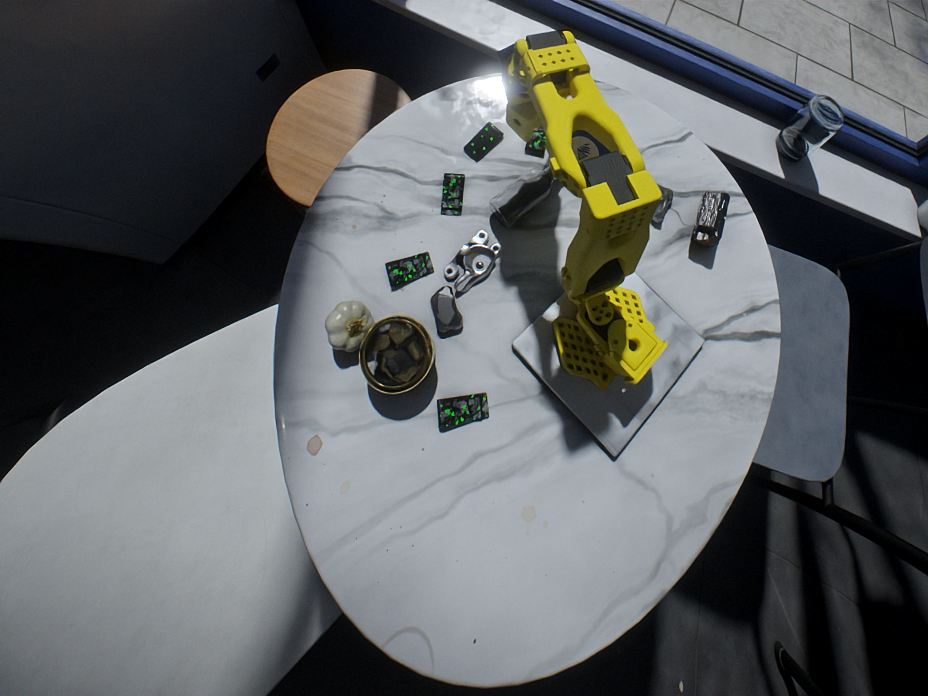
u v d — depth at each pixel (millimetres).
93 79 633
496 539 324
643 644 743
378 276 436
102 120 666
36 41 561
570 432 385
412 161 524
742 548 844
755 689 747
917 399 1098
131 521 463
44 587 438
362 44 1186
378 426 354
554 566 321
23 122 584
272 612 441
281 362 365
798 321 763
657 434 396
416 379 354
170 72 749
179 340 862
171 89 762
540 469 360
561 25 961
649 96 895
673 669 736
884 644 816
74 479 473
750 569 827
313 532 307
